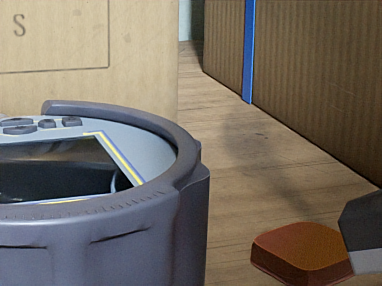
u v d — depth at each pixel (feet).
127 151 0.874
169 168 0.773
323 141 1.299
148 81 1.259
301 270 0.851
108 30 1.227
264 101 1.521
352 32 1.178
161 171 0.812
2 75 1.226
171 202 0.716
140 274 0.723
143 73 1.254
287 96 1.418
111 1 1.214
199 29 2.244
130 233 0.708
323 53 1.273
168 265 0.735
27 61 1.225
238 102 1.602
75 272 0.683
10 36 1.210
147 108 1.272
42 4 1.202
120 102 1.263
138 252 0.716
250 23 1.543
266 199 1.119
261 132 1.412
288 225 0.959
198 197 0.781
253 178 1.199
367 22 1.133
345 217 0.299
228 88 1.709
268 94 1.499
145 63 1.250
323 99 1.287
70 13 1.211
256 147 1.335
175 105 1.279
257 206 1.096
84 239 0.676
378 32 1.107
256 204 1.103
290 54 1.390
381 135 1.122
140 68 1.251
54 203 0.696
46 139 0.921
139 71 1.253
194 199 0.777
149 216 0.700
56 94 1.246
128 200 0.701
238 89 1.644
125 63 1.246
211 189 1.162
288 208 1.085
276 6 1.427
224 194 1.142
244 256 0.952
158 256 0.721
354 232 0.293
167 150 0.874
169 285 0.746
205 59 1.821
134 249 0.714
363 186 1.150
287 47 1.399
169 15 1.233
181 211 0.762
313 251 0.888
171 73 1.261
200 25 2.241
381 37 1.101
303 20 1.329
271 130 1.422
